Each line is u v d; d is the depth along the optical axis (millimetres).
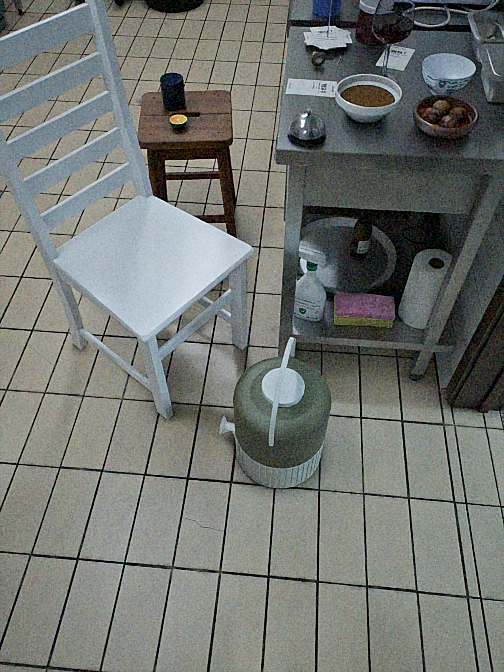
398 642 1378
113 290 1481
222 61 3182
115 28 3436
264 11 3578
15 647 1375
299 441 1393
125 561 1498
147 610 1423
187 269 1528
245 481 1634
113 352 1756
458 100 1253
